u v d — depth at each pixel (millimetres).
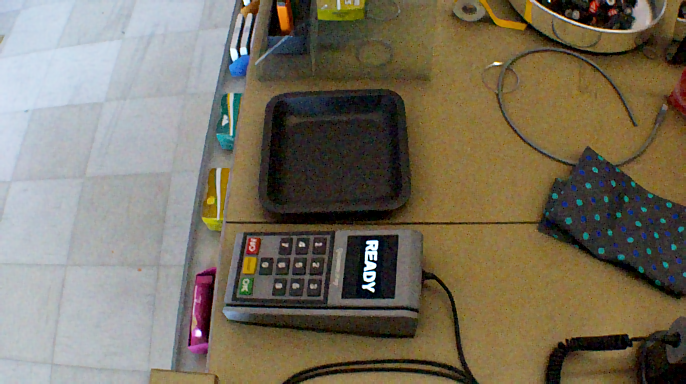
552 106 656
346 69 691
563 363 506
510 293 544
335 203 571
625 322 522
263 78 688
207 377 379
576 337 496
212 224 819
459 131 641
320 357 519
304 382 508
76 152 1780
